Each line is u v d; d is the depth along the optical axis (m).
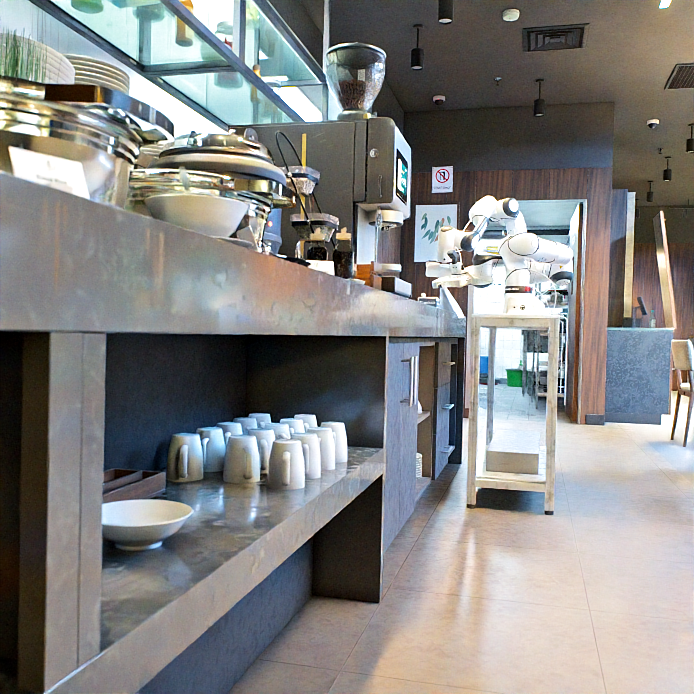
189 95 3.368
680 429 6.746
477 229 4.029
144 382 1.696
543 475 3.499
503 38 5.471
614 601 2.259
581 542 2.907
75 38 4.042
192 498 1.474
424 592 2.297
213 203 1.164
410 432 2.792
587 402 6.944
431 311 3.096
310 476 1.700
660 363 7.062
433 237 7.271
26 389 0.676
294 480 1.584
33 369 0.674
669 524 3.228
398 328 2.361
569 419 7.358
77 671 0.724
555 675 1.752
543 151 7.013
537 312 3.441
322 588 2.239
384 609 2.147
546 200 7.012
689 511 3.485
